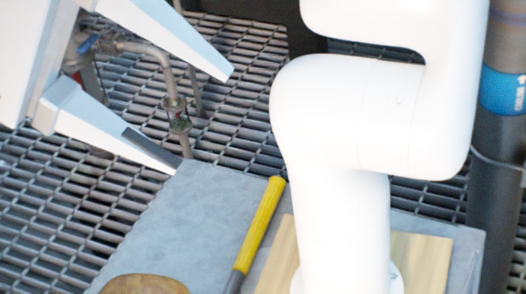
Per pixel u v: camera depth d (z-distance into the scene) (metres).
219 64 0.326
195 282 0.903
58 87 0.373
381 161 0.631
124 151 0.374
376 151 0.625
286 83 0.648
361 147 0.628
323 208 0.696
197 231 0.963
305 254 0.767
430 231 0.918
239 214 0.976
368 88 0.622
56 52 0.350
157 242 0.957
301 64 0.653
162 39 0.322
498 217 1.432
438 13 0.586
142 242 0.960
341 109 0.624
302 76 0.643
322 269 0.760
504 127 1.284
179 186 1.026
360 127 0.620
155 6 0.321
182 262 0.928
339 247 0.728
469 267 0.872
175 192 1.019
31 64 0.345
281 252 0.908
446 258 0.872
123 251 0.952
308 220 0.721
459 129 0.606
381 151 0.623
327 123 0.629
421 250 0.885
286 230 0.933
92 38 1.931
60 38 0.344
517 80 1.214
